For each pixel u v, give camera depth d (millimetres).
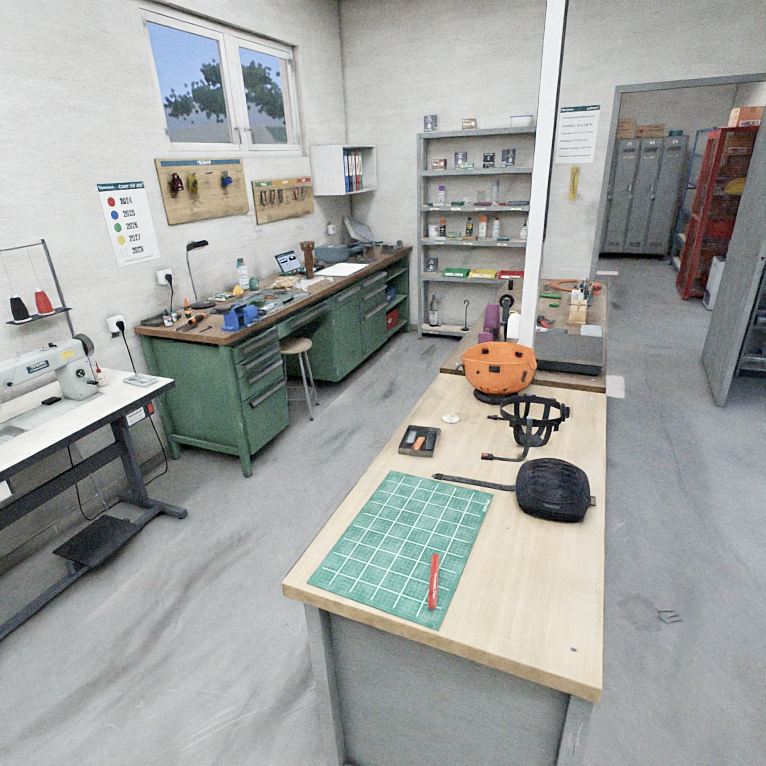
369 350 4279
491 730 1069
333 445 3219
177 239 2990
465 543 1133
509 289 3235
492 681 1004
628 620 1934
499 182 4369
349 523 1216
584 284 2815
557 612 957
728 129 5139
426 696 1111
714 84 3545
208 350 2680
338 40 4374
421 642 950
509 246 4556
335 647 1175
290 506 2664
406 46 4224
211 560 2321
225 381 2669
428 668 1068
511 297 2519
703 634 1866
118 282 2655
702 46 3489
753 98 6305
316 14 4015
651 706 1633
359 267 3961
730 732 1551
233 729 1620
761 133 3432
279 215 3883
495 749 1090
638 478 2764
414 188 4683
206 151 3191
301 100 4018
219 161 3207
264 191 3624
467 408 1745
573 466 1289
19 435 1905
